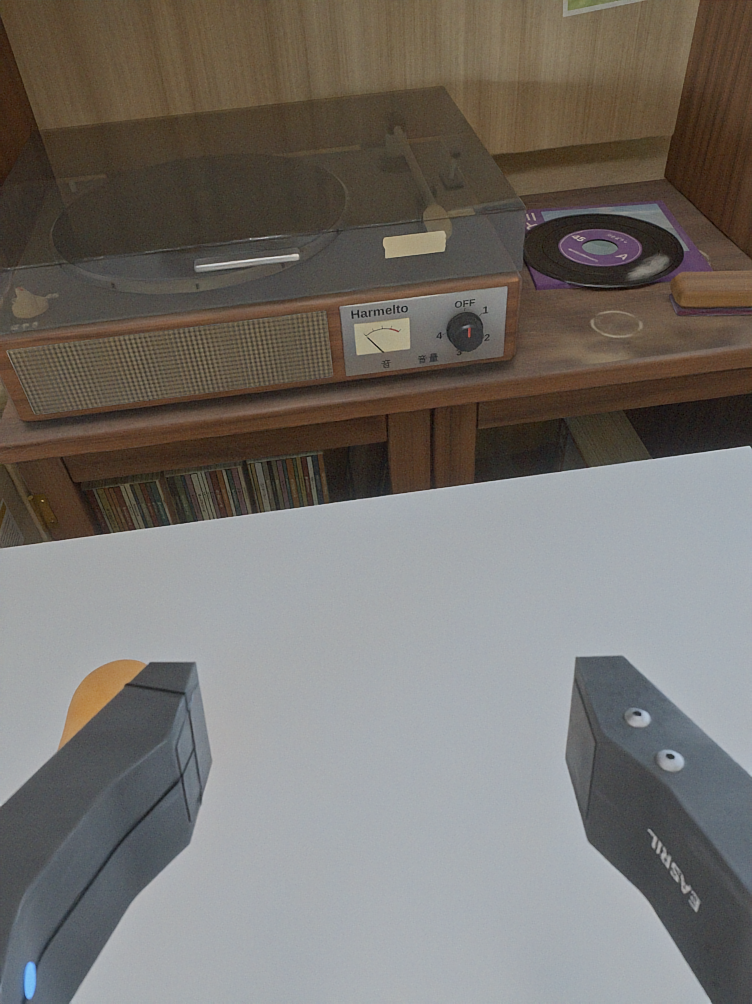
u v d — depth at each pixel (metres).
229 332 0.635
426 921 0.378
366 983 0.361
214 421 0.690
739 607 0.501
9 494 1.066
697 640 0.485
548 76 0.889
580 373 0.706
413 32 0.841
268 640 0.506
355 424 0.736
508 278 0.641
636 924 0.371
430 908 0.382
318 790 0.430
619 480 0.593
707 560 0.531
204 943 0.377
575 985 0.355
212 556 0.563
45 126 0.857
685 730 0.125
